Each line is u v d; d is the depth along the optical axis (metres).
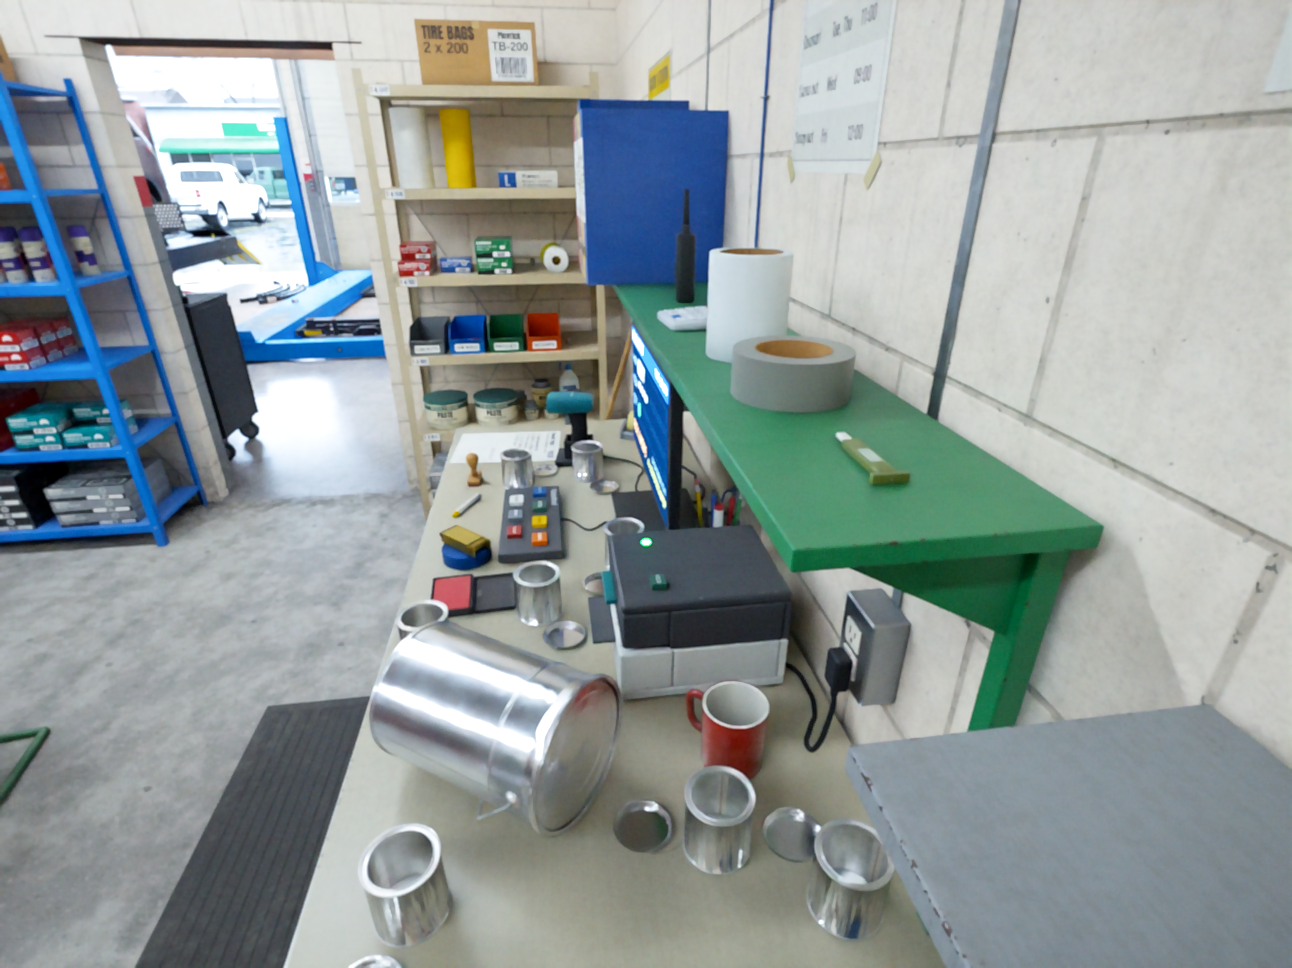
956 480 0.508
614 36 2.940
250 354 6.160
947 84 0.605
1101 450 0.460
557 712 0.693
